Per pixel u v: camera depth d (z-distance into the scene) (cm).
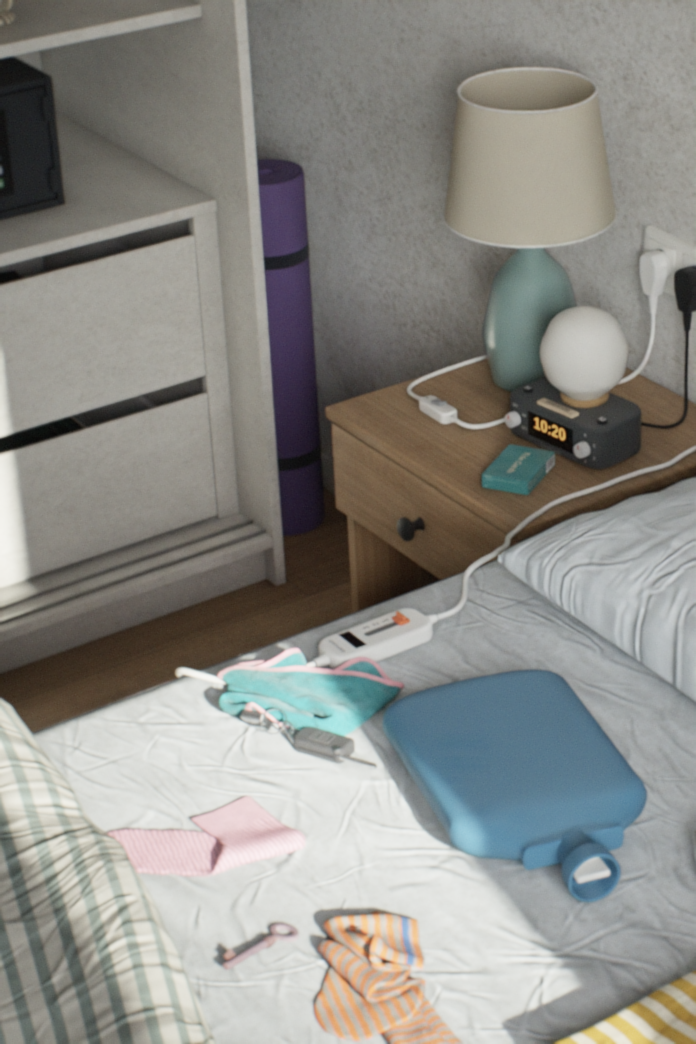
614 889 222.9
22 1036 195.1
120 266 360.5
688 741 244.8
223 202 364.8
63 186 372.1
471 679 245.8
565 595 260.4
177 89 366.9
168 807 235.5
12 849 217.2
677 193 316.2
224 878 225.3
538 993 209.9
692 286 313.8
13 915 208.7
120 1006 193.3
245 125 353.4
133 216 360.5
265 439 375.0
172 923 219.3
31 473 363.2
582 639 262.6
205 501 384.6
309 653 260.7
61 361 359.8
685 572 251.8
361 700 250.0
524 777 229.9
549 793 227.6
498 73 319.7
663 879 224.2
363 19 366.8
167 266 365.5
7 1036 195.4
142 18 348.5
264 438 375.2
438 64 353.5
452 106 353.5
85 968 199.0
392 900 222.2
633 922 218.5
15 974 201.6
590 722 239.9
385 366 389.9
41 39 340.0
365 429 316.2
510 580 274.3
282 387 389.5
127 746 245.0
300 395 391.5
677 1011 201.7
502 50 339.4
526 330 320.2
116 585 369.0
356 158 379.6
